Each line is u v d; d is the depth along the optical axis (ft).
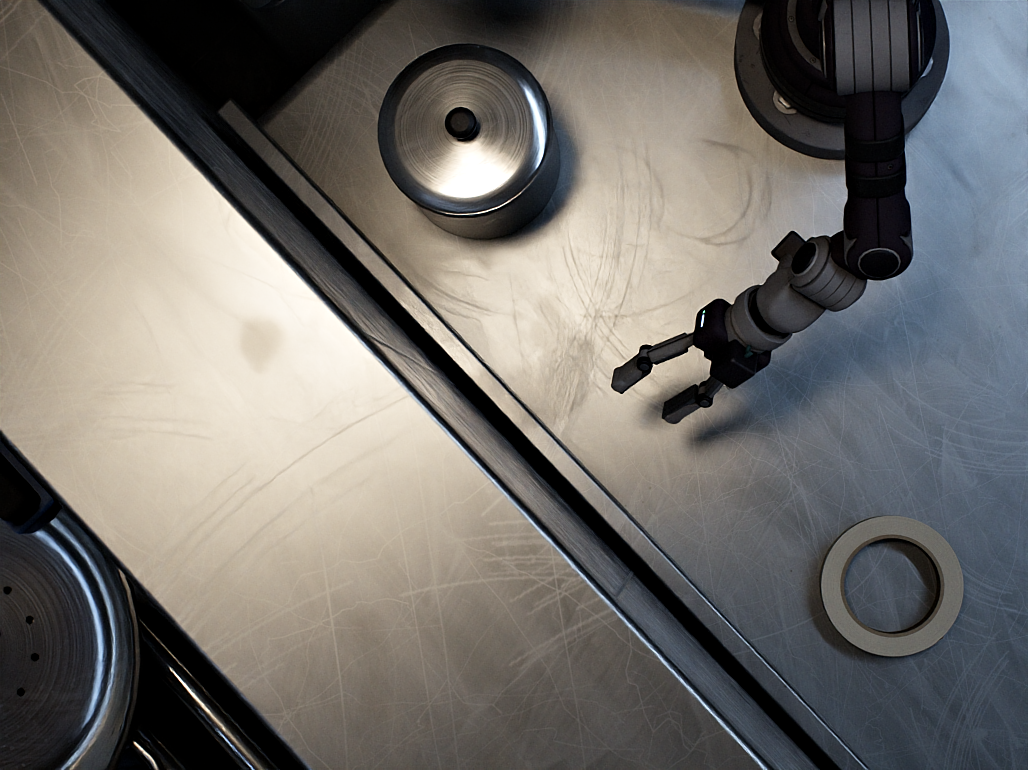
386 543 2.863
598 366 5.618
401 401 2.873
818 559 5.542
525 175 5.135
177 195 2.913
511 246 5.654
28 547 3.859
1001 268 5.550
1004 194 5.561
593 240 5.638
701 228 5.617
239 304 2.898
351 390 2.879
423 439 2.867
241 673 2.868
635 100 5.651
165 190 2.915
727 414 5.583
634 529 5.257
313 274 3.884
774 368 5.581
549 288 5.639
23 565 3.858
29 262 2.924
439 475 2.863
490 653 2.843
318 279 3.890
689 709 2.818
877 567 5.530
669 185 5.630
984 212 5.562
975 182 5.568
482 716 2.839
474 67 5.155
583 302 5.630
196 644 2.876
